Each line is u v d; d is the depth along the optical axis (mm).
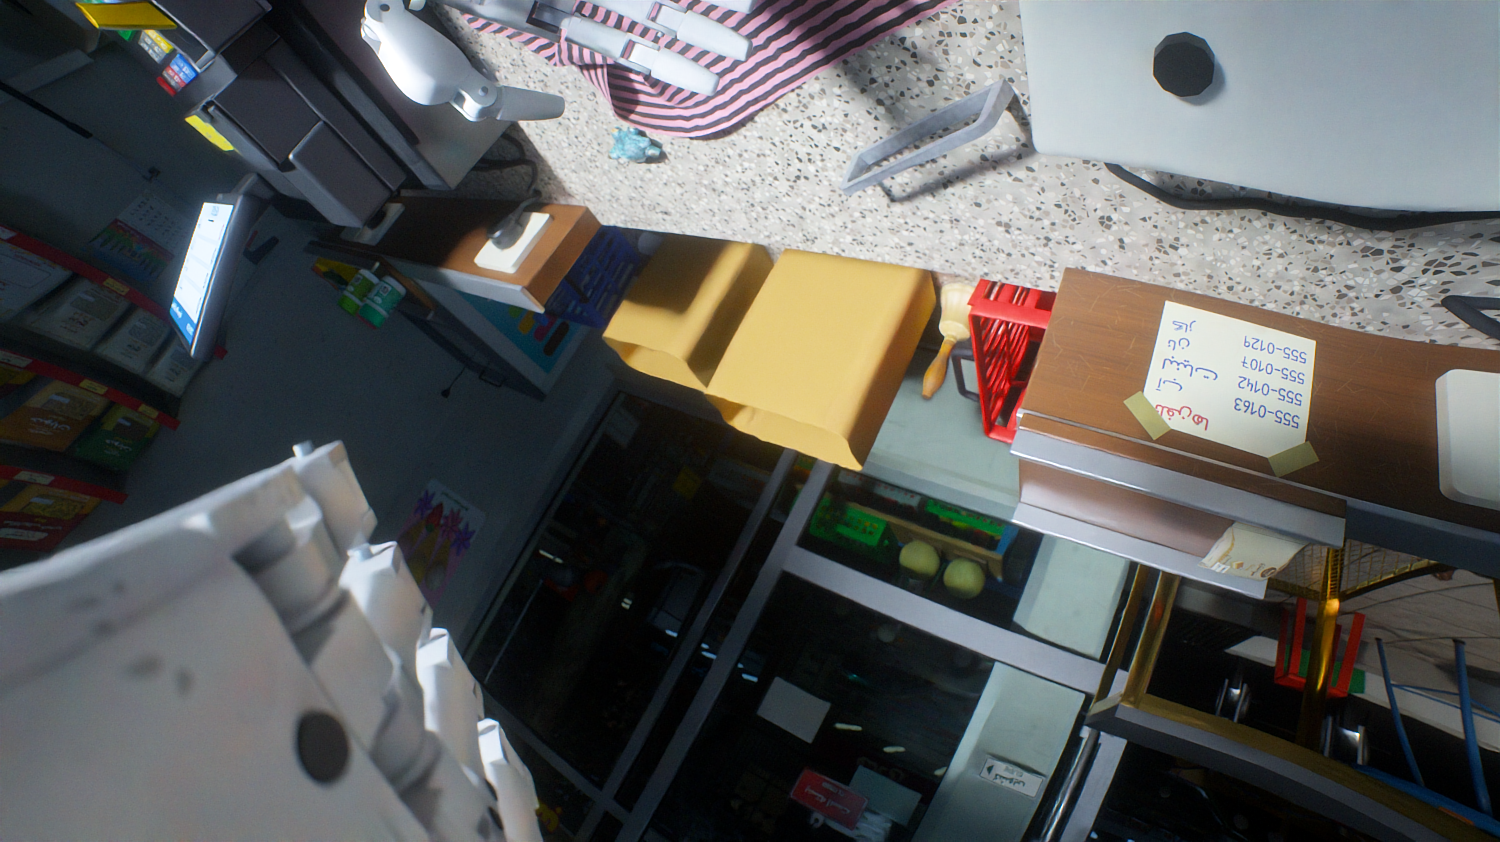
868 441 778
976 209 419
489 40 495
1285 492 274
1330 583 861
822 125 421
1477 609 1870
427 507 2615
